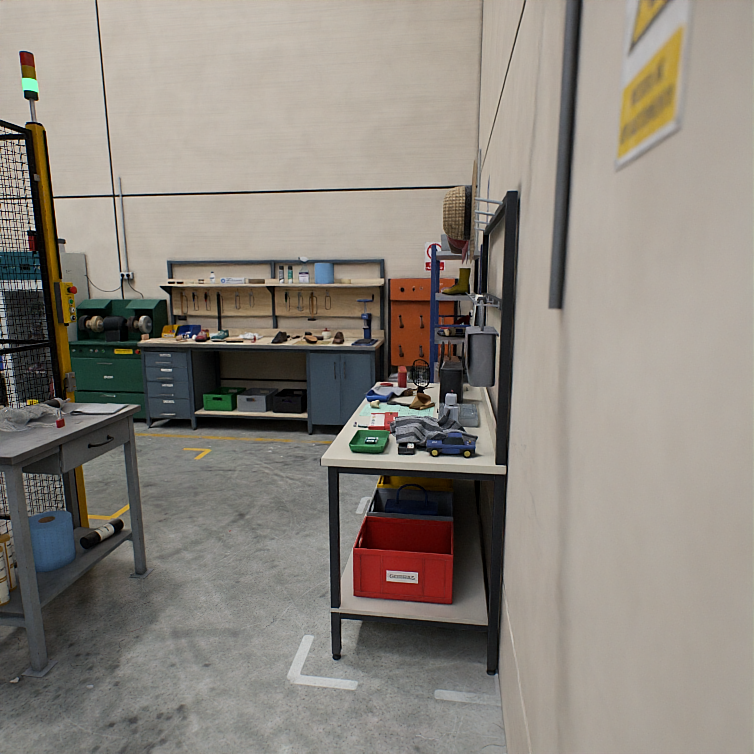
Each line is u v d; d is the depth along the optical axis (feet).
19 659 7.058
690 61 1.579
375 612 6.821
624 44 2.197
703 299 1.460
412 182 17.387
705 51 1.484
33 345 8.562
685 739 1.502
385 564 6.971
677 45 1.662
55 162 18.987
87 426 7.435
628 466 2.036
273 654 7.142
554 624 3.342
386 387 10.117
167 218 18.784
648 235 1.886
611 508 2.235
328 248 18.175
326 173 17.722
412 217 17.592
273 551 9.843
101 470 14.032
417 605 6.948
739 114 1.297
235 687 6.567
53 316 8.996
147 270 19.250
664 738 1.644
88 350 18.391
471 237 6.145
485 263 10.364
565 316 3.243
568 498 3.040
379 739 5.821
